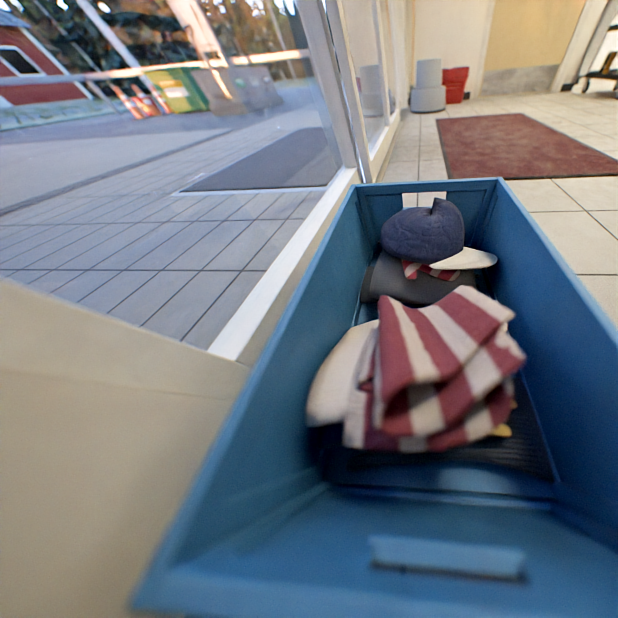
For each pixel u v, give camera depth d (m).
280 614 0.085
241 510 0.136
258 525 0.138
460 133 1.388
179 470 0.152
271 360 0.166
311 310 0.236
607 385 0.165
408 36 2.179
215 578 0.093
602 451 0.170
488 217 0.424
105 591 0.116
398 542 0.131
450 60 2.300
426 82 1.905
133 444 0.127
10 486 0.089
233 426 0.133
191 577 0.094
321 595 0.088
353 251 0.392
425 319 0.262
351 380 0.200
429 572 0.204
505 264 0.354
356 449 0.265
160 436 0.141
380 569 0.207
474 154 1.065
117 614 0.121
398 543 0.131
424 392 0.176
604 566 0.123
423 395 0.174
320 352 0.256
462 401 0.153
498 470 0.243
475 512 0.193
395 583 0.094
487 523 0.172
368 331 0.298
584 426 0.188
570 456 0.206
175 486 0.149
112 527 0.119
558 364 0.222
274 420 0.174
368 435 0.172
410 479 0.242
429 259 0.342
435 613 0.083
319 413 0.191
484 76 2.388
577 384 0.196
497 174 0.864
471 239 0.500
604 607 0.087
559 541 0.148
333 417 0.187
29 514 0.094
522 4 1.972
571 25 2.053
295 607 0.086
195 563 0.100
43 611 0.097
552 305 0.231
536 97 2.295
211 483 0.117
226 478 0.126
